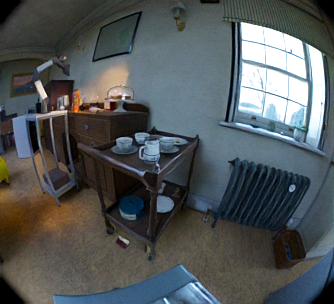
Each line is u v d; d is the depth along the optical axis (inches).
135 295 3.23
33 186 39.69
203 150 42.05
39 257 14.15
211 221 42.57
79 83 63.53
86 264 20.54
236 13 20.65
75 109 41.05
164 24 33.76
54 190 36.70
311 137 26.44
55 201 37.87
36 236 19.85
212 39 29.78
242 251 28.59
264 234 33.32
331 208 13.45
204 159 42.71
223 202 36.29
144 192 42.26
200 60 33.95
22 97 69.95
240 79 30.59
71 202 40.70
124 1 34.70
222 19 25.27
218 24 26.70
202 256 28.76
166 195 42.08
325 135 20.01
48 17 23.31
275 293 8.64
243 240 32.79
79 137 41.26
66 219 32.37
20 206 25.59
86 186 52.56
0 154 48.99
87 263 20.96
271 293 10.11
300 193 23.69
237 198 37.72
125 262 24.90
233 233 36.38
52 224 27.71
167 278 4.42
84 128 35.32
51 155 73.59
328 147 19.66
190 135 42.66
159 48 37.97
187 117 41.41
